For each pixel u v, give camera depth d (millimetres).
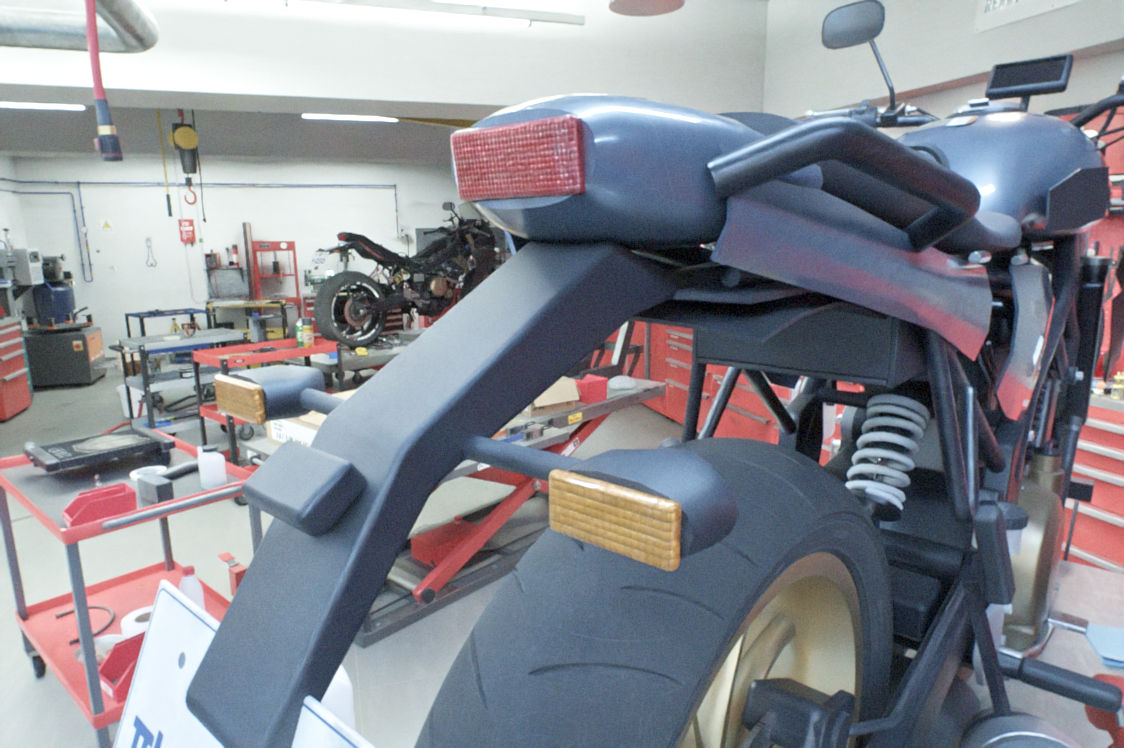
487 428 311
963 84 3543
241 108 4326
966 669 1059
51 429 5942
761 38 4767
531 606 427
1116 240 2928
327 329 5323
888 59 3790
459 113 4595
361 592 271
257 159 7249
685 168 340
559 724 376
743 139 362
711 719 592
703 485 219
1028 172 866
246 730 257
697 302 459
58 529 1862
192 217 9001
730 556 441
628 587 418
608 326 369
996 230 652
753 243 370
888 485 860
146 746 321
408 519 284
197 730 298
